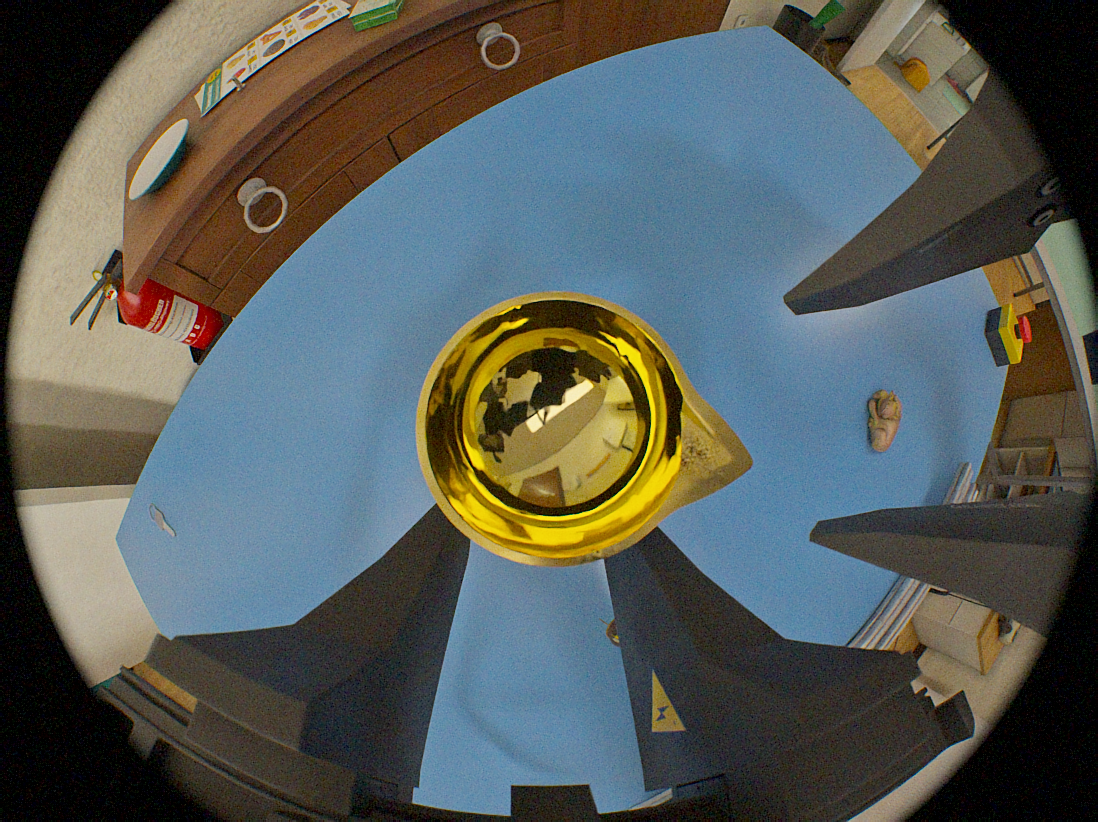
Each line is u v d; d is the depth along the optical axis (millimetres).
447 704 249
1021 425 887
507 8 278
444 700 249
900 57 1456
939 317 300
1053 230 336
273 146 255
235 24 197
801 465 277
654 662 62
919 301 300
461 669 254
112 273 279
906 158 332
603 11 618
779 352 287
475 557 266
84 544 274
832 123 327
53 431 285
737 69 330
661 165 304
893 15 701
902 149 335
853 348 290
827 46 1077
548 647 258
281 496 265
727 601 59
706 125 313
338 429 273
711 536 270
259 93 212
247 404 273
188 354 645
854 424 282
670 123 311
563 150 303
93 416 401
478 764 240
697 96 318
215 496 262
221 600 249
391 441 273
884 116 1242
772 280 294
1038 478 559
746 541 270
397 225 292
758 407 281
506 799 233
